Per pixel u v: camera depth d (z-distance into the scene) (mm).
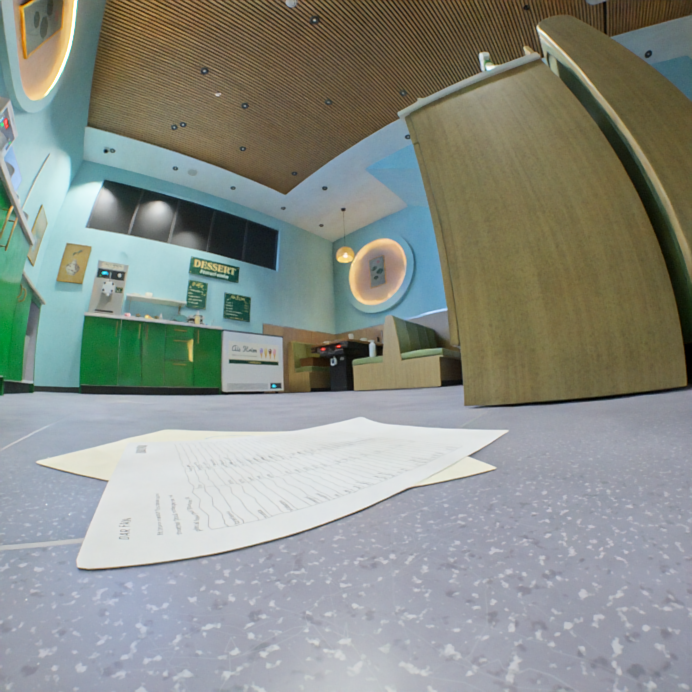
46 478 77
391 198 4457
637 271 254
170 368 2711
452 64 1697
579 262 327
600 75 187
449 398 813
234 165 3320
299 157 3369
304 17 1197
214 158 3047
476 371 456
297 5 1059
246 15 1077
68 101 939
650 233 228
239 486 122
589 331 319
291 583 53
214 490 113
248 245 4451
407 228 4723
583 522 56
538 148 348
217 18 1024
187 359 2887
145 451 170
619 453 97
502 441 190
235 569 56
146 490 98
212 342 3162
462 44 1420
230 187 3730
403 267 4763
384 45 1554
